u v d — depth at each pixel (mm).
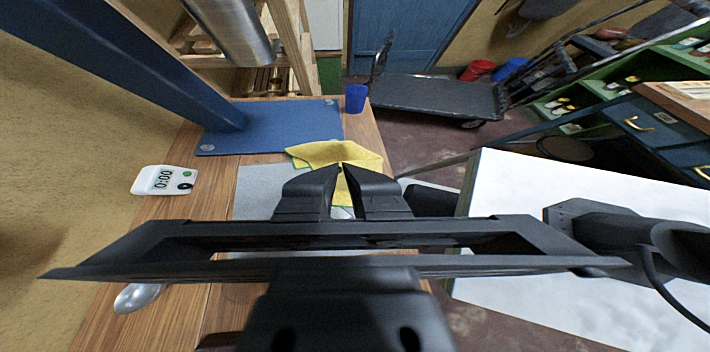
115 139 245
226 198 269
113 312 195
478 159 358
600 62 659
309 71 606
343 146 210
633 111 556
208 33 140
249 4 127
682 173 498
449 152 1265
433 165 559
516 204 302
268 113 356
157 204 263
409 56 1561
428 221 58
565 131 1245
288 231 54
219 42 146
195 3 115
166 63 183
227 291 207
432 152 1263
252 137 320
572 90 1253
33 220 172
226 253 229
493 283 240
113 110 247
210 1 114
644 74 1029
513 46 1512
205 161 306
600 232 244
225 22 128
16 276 159
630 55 932
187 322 192
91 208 212
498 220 59
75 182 202
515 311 224
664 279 238
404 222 58
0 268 152
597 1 1169
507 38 1425
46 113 189
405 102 1164
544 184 323
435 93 1220
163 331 187
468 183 343
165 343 183
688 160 480
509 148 1291
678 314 224
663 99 501
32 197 173
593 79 1130
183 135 338
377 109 1508
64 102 203
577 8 1209
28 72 181
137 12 299
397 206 65
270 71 586
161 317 194
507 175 333
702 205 305
